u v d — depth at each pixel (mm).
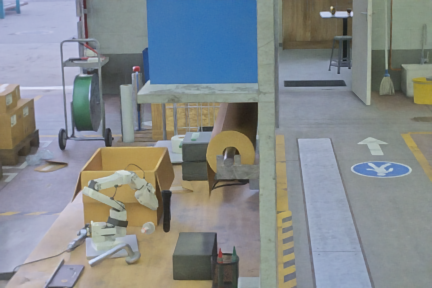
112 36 10461
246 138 2142
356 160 7241
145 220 2963
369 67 9425
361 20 9679
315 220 5744
